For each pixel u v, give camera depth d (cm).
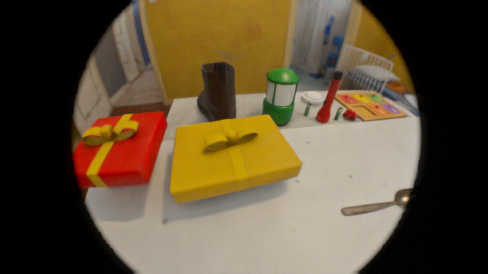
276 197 26.0
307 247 19.9
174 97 193.8
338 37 245.6
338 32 267.8
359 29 174.2
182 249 19.4
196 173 21.6
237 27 156.7
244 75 192.6
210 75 30.9
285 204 25.0
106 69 184.4
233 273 17.5
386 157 33.3
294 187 27.5
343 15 247.3
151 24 138.2
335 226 22.0
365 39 183.9
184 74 178.2
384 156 33.6
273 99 43.0
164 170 29.6
